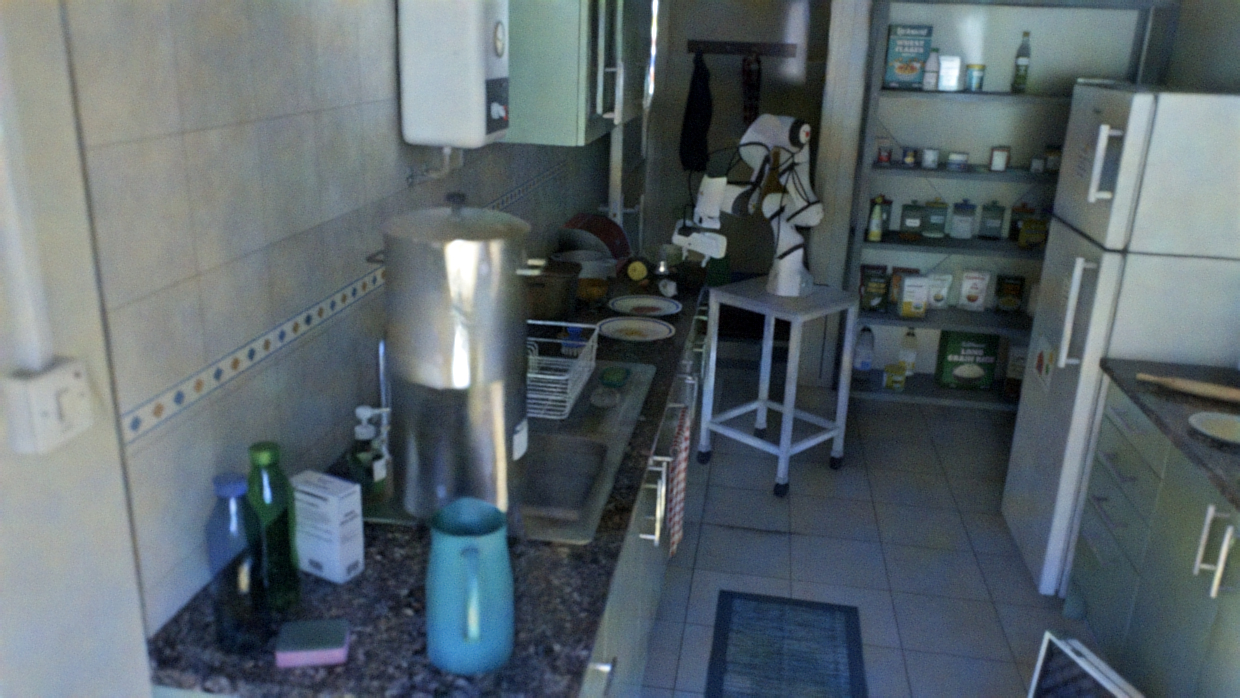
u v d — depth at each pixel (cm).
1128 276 284.9
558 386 244.2
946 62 446.7
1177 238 279.6
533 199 336.2
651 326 299.2
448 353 146.8
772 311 372.6
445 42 201.9
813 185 684.5
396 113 207.9
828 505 384.0
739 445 437.0
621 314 314.7
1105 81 319.3
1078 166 314.5
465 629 134.8
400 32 203.2
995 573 339.1
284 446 169.8
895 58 447.5
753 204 341.8
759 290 392.6
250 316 154.9
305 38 165.3
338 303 186.8
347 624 142.8
